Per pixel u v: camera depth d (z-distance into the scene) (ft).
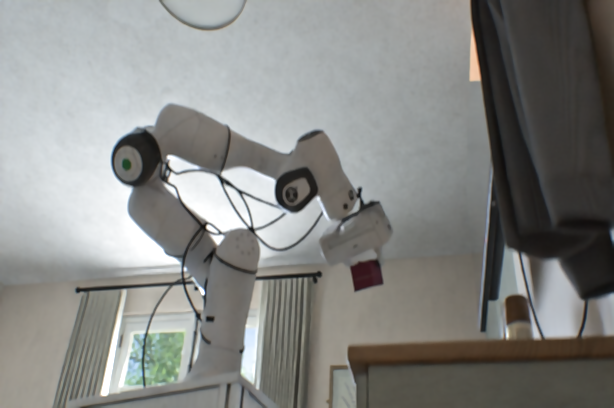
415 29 8.710
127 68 9.614
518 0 3.066
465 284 12.529
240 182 11.561
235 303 4.541
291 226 12.528
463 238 12.450
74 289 14.692
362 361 3.128
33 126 10.772
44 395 13.436
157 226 4.655
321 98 9.818
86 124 10.642
